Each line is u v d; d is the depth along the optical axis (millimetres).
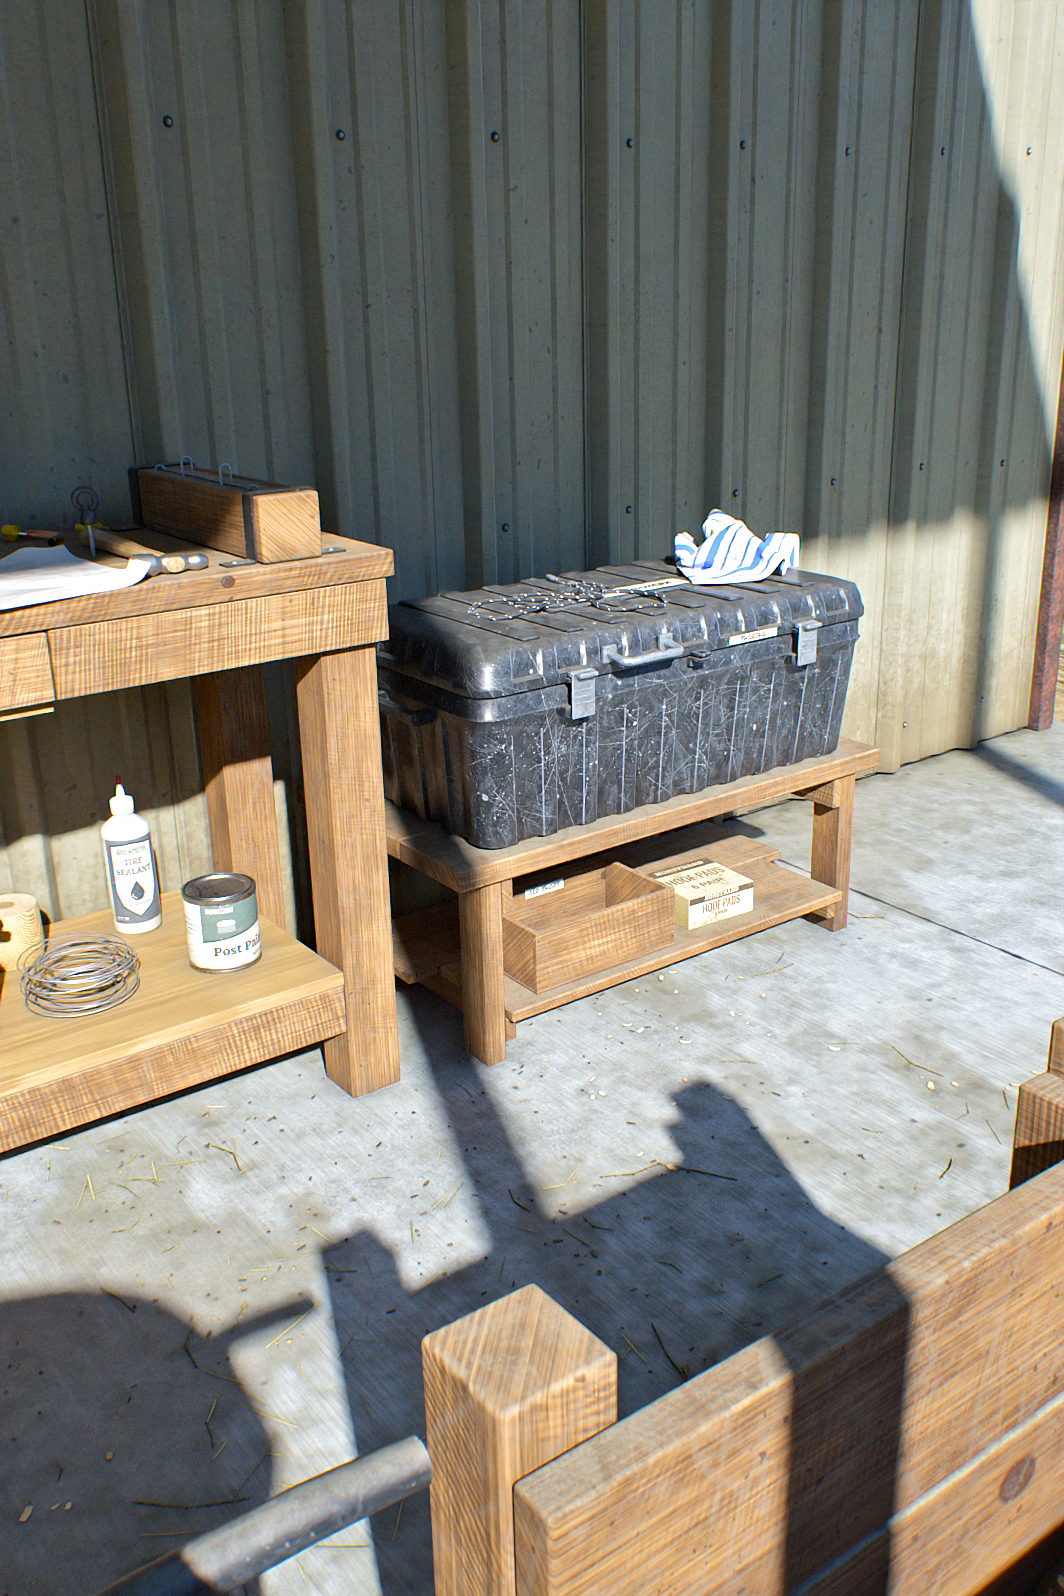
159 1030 2041
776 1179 2052
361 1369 1713
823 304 3117
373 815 2159
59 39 2106
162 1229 1974
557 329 2749
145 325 2267
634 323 2858
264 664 2568
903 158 3177
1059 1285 1066
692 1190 2032
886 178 3161
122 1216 2004
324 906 2208
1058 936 2773
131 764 2462
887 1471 986
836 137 3006
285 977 2187
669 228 2849
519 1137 2166
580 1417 836
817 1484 936
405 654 2287
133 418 2313
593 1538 810
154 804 2506
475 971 2323
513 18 2529
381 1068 2292
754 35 2852
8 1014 2095
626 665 2240
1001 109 3321
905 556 3477
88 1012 2096
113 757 2444
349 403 2536
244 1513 777
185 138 2250
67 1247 1942
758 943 2772
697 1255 1898
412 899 2890
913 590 3574
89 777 2422
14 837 2360
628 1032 2458
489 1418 807
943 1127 2167
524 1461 817
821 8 2935
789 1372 888
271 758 2625
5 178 2111
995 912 2882
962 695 3787
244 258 2358
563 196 2682
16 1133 1948
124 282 2253
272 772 2633
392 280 2524
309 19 2288
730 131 2837
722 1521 882
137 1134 2196
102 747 2427
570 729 2285
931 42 3113
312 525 1969
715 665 2420
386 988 2257
